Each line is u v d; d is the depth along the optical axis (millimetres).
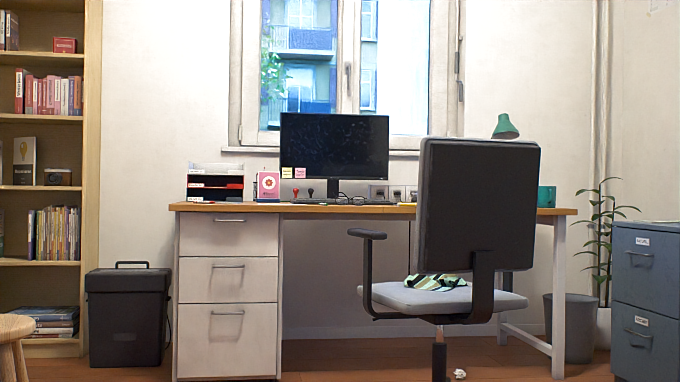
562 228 2825
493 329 3667
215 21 3445
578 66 3751
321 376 2818
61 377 2749
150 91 3396
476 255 2033
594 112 3704
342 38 3650
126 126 3378
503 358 3173
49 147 3310
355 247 3557
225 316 2613
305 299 3516
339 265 3544
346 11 3639
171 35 3412
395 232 3590
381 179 3252
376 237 2114
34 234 3105
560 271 2824
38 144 3302
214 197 3288
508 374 2898
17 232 3288
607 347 3353
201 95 3434
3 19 3044
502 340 3436
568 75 3742
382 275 3579
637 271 2619
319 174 3208
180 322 2587
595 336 3361
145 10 3392
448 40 3760
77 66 3287
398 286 2282
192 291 2594
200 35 3434
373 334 3565
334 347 3336
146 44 3393
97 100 3268
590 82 3762
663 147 3419
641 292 2591
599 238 3417
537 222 3017
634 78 3683
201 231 2599
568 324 3078
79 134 3332
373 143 3249
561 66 3736
